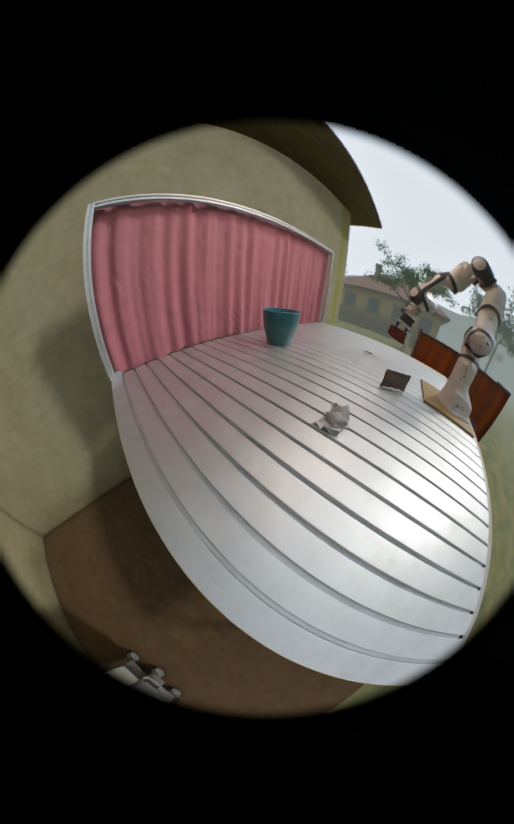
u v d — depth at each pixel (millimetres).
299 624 103
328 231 1102
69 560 348
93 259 193
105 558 535
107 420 775
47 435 427
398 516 203
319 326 1282
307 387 482
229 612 110
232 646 318
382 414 411
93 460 761
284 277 892
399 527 188
